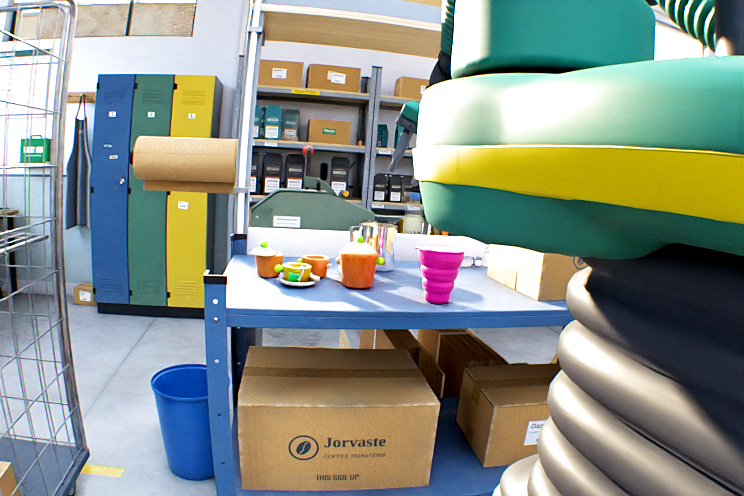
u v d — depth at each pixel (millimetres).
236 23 3438
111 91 2908
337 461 847
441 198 260
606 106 149
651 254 244
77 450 1339
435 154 250
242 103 1089
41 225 3333
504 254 1018
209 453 1561
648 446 243
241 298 759
